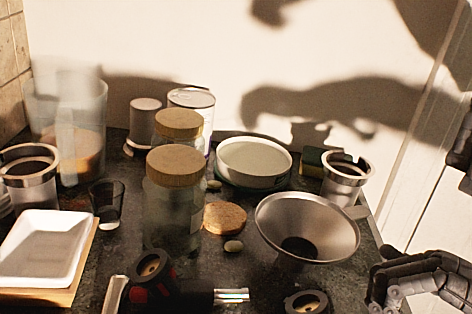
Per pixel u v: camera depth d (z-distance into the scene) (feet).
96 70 2.446
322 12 2.198
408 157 2.533
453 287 0.863
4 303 1.381
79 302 1.454
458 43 2.163
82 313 1.417
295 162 2.528
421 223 2.886
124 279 1.457
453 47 2.173
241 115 2.542
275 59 2.346
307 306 1.344
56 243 1.578
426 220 2.870
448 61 2.212
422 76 2.346
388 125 2.518
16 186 1.596
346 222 1.754
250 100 2.487
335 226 1.774
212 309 1.499
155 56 2.379
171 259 1.690
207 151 2.380
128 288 1.505
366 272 1.765
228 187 2.200
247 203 2.095
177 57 2.375
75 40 2.359
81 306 1.441
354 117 2.504
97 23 2.300
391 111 2.469
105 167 2.221
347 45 2.281
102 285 1.531
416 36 2.233
